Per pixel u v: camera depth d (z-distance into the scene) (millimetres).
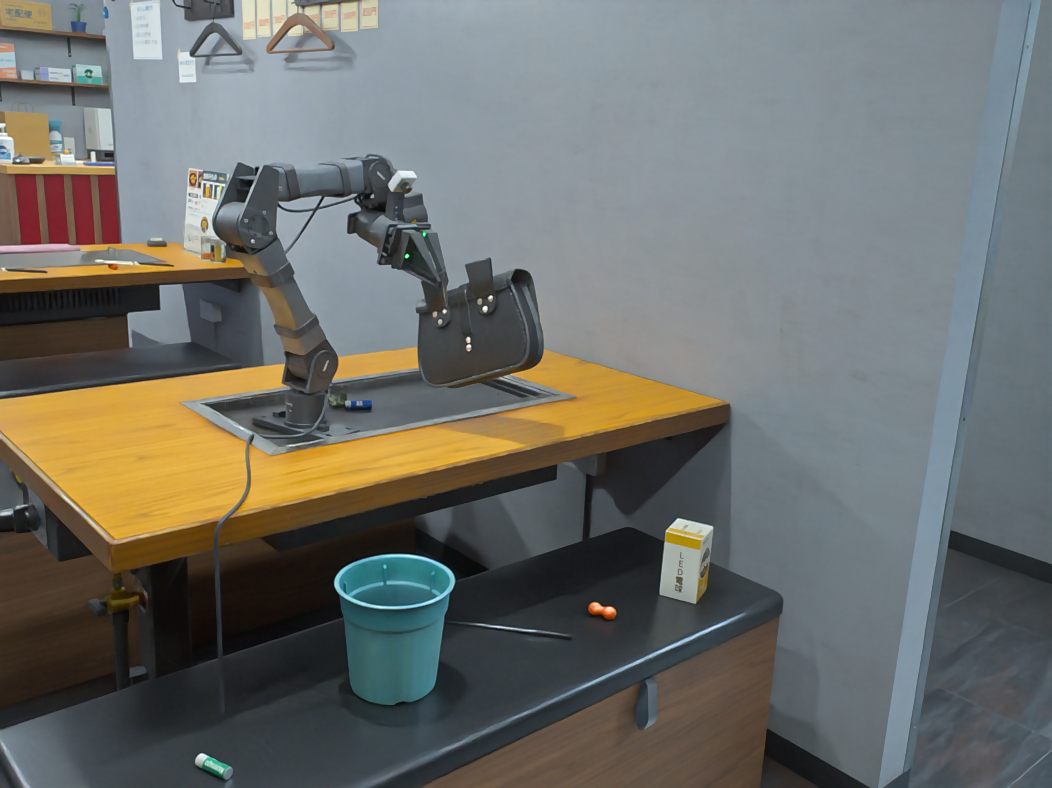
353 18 2748
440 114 2509
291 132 3108
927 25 1535
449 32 2436
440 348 1629
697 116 1893
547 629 1563
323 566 2464
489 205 2409
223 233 1501
